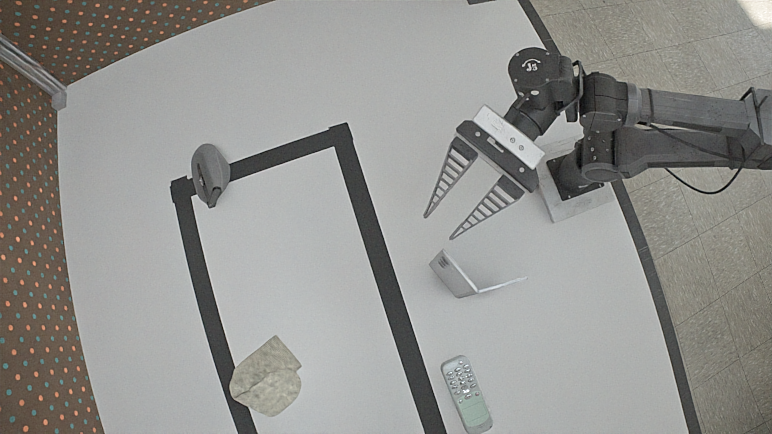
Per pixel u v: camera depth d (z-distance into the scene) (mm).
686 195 1717
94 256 731
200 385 682
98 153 780
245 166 774
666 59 1891
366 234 747
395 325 712
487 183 771
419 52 832
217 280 726
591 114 493
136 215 751
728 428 1467
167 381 682
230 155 779
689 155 536
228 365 692
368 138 788
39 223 666
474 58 831
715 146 511
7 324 518
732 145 494
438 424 674
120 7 695
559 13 1929
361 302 721
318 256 738
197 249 737
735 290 1613
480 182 771
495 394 686
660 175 1737
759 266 1639
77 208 752
